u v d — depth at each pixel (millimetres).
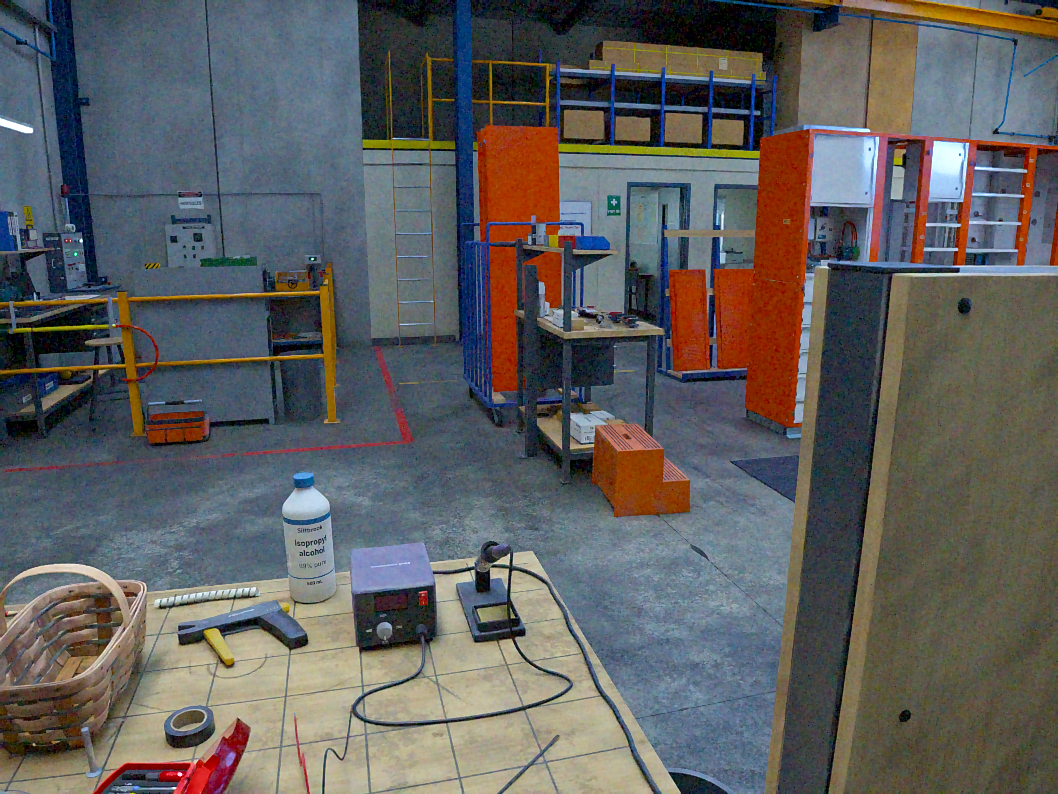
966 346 467
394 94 12208
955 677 535
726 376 7279
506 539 3500
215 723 877
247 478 4346
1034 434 500
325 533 1161
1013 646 545
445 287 9280
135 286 5091
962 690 540
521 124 12860
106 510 3831
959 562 508
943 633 520
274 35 8130
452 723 884
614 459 3766
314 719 888
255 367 5430
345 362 8090
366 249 8927
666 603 2893
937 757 551
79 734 813
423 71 12243
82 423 5574
